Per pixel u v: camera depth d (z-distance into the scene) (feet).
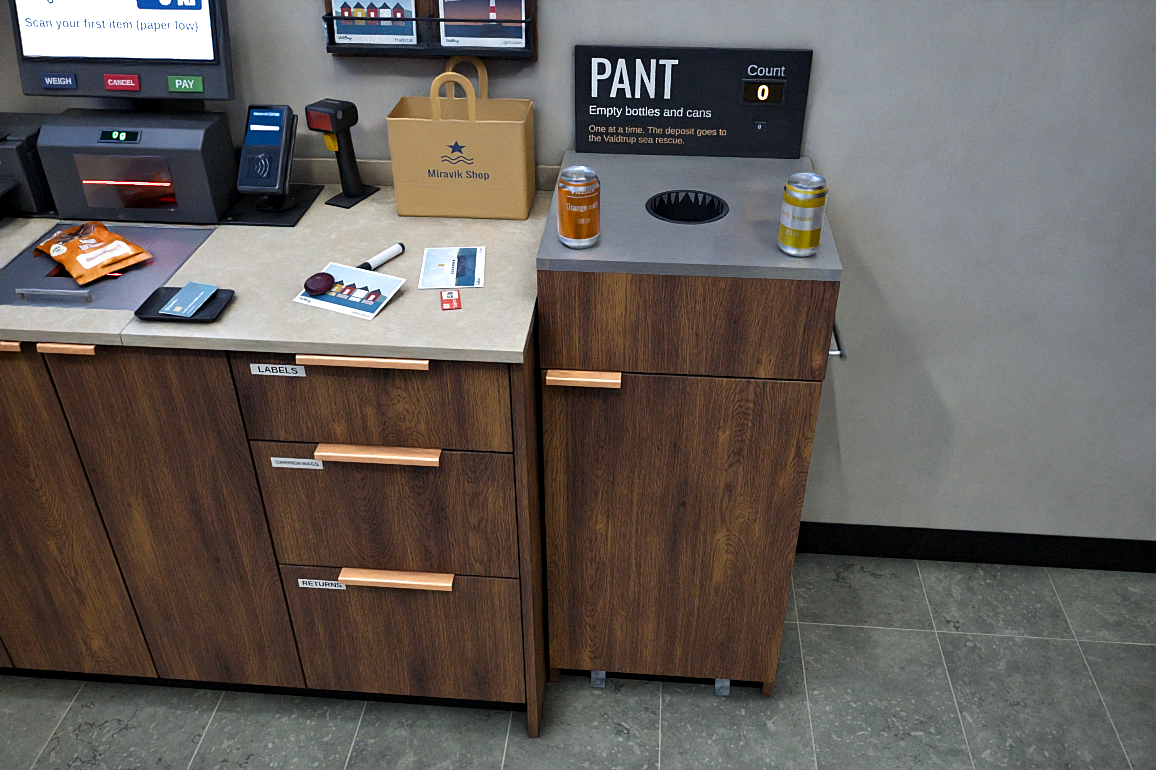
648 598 6.175
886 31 5.612
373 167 6.307
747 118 5.911
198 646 6.198
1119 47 5.552
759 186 5.674
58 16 5.554
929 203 6.156
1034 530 7.526
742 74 5.769
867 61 5.712
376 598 5.815
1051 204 6.092
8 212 5.988
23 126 5.974
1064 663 6.918
